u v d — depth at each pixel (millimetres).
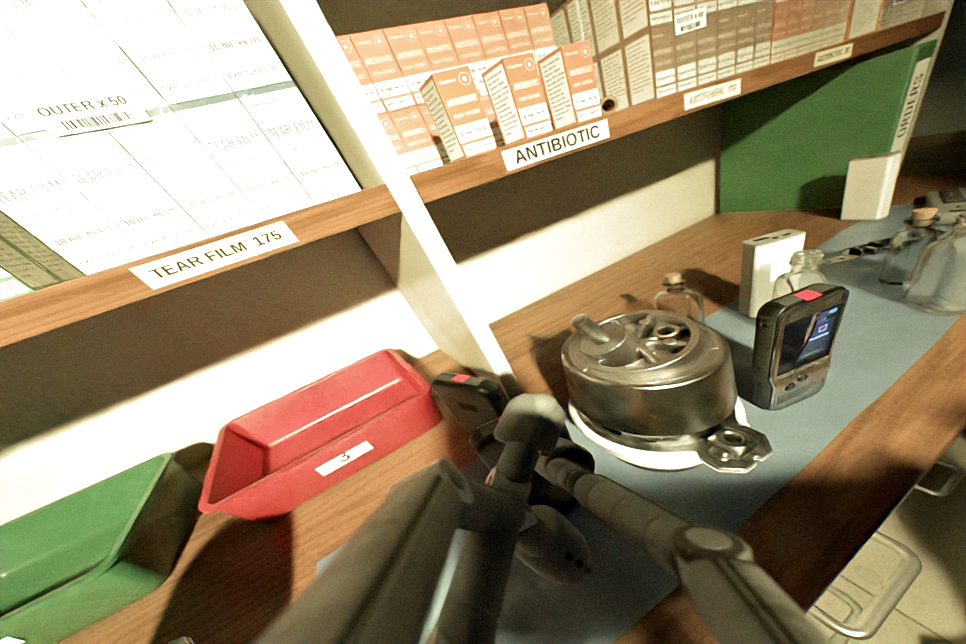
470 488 82
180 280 188
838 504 193
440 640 73
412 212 233
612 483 108
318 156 208
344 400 432
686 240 625
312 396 413
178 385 378
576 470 124
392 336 478
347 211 214
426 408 331
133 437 377
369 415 406
